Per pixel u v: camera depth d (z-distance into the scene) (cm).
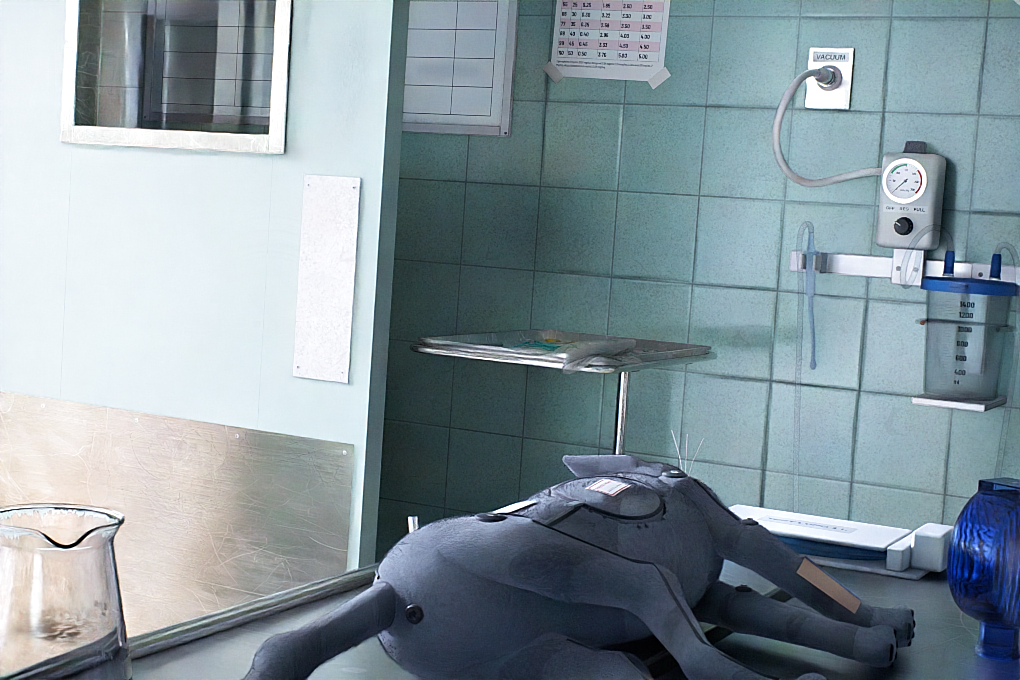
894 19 266.3
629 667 101.3
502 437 301.4
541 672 101.9
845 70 269.6
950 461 264.8
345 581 128.2
